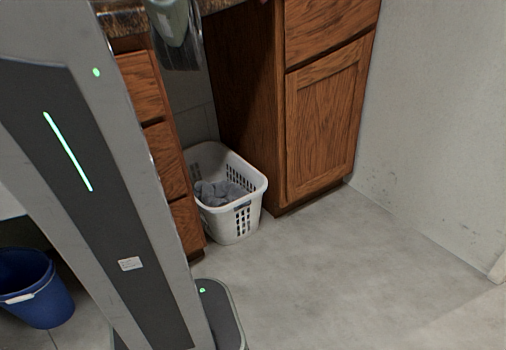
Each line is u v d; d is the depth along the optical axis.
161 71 1.776
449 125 1.581
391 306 1.695
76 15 0.549
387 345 1.575
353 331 1.622
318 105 1.666
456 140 1.585
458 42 1.460
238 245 1.964
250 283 1.806
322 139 1.806
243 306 1.724
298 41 1.433
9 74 0.571
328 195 2.183
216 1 1.212
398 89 1.689
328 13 1.455
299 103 1.598
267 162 1.850
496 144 1.481
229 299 1.410
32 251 1.596
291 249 1.935
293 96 1.550
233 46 1.631
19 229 1.844
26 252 1.604
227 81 1.789
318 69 1.549
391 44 1.643
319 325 1.647
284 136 1.670
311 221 2.057
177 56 0.893
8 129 0.608
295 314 1.687
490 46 1.399
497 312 1.655
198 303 1.024
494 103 1.437
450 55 1.489
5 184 0.660
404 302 1.706
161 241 0.828
